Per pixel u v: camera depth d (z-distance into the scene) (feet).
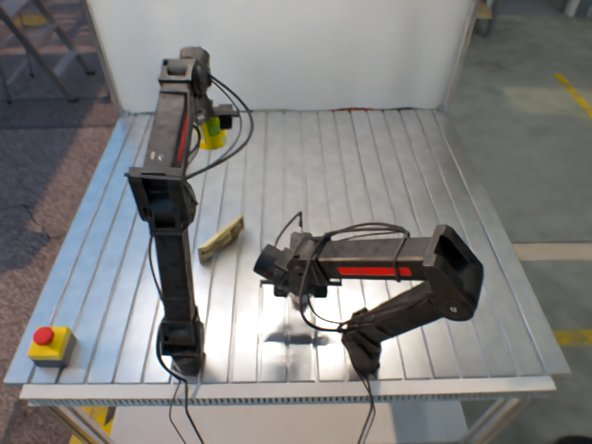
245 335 3.150
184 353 2.792
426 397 2.931
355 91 5.063
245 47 4.639
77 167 8.977
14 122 10.188
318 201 4.104
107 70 4.687
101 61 4.609
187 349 2.889
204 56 2.818
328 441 4.564
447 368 2.956
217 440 4.581
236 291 3.461
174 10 4.337
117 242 3.778
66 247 3.744
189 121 2.304
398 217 3.950
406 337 3.123
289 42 4.595
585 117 10.091
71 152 9.335
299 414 4.762
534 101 10.578
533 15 14.349
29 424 5.426
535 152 9.170
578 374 5.798
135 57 4.692
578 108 10.360
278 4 4.313
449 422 4.677
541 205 8.060
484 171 8.749
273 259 2.610
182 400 2.886
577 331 6.246
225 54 4.670
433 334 3.136
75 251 3.712
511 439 5.248
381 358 3.015
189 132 2.274
